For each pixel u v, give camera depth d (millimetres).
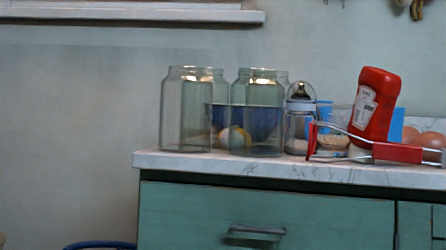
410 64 1872
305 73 1936
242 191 1352
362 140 1329
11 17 2135
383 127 1333
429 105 1849
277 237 1327
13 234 2095
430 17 1872
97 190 2046
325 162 1333
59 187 2075
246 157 1378
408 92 1865
